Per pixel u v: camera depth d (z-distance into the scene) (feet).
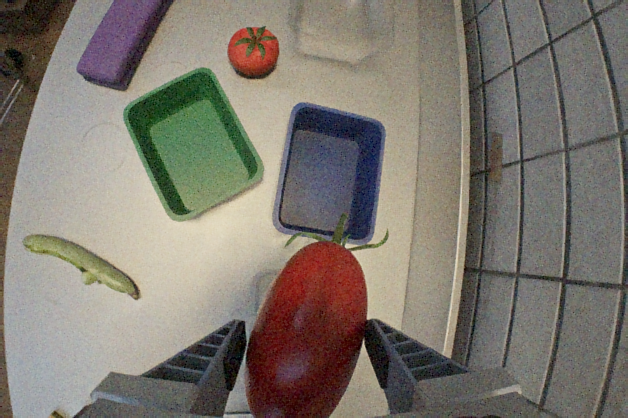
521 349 0.688
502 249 0.844
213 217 1.060
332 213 1.147
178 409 0.181
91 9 1.016
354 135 1.161
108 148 0.999
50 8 3.356
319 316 0.362
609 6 0.476
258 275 1.073
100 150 0.992
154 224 1.014
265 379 0.323
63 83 0.973
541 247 0.698
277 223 0.941
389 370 0.305
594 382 0.451
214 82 0.939
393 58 1.276
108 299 0.950
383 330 0.382
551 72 0.694
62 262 0.922
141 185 1.016
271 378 0.321
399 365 0.273
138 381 0.203
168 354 0.976
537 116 0.751
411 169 1.236
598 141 0.550
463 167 0.949
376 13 1.287
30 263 0.888
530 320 0.685
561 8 0.632
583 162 0.592
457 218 0.936
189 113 1.070
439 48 1.135
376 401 1.113
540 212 0.718
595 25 0.529
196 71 0.930
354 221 1.132
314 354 0.334
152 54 1.062
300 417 0.305
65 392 0.860
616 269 0.473
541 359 0.615
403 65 1.282
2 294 2.980
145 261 0.995
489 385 0.199
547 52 0.704
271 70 1.155
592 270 0.534
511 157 0.851
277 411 0.305
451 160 1.007
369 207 1.036
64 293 0.912
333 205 1.151
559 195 0.660
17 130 3.234
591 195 0.564
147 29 1.014
